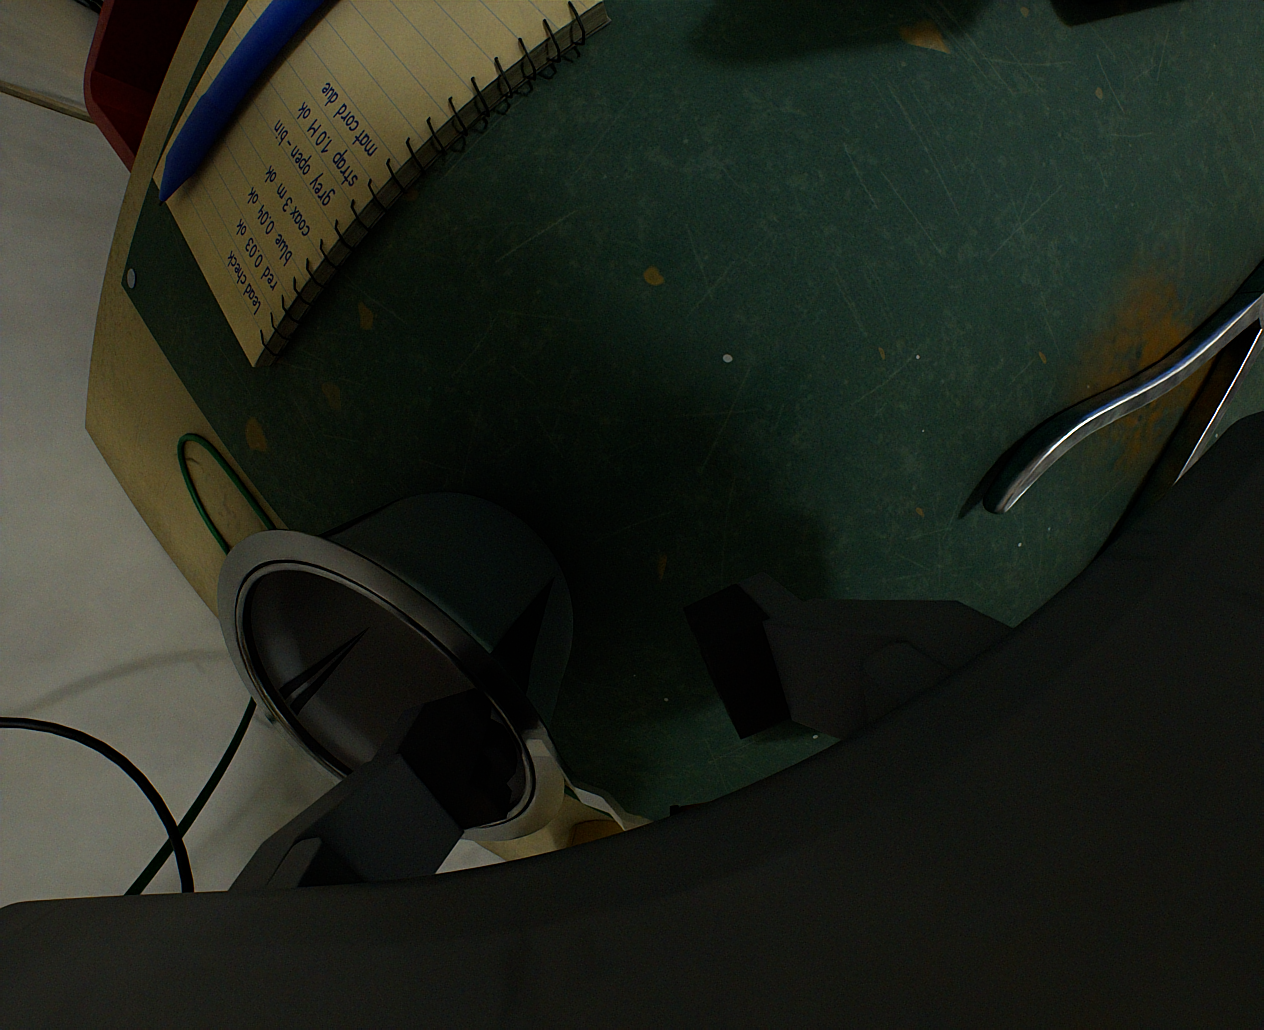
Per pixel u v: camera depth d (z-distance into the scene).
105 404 0.131
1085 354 0.081
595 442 0.110
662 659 0.134
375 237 0.094
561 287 0.096
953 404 0.094
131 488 0.149
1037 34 0.051
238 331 0.099
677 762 0.154
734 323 0.095
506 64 0.067
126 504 0.152
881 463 0.103
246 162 0.077
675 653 0.133
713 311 0.095
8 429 0.103
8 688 0.074
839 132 0.073
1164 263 0.065
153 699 0.124
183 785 0.115
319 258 0.089
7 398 0.105
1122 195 0.062
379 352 0.107
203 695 0.147
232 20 0.063
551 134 0.081
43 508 0.110
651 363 0.101
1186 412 0.079
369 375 0.110
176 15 0.115
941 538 0.108
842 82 0.068
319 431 0.118
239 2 0.061
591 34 0.069
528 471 0.115
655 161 0.082
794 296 0.091
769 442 0.105
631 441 0.109
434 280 0.098
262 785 0.146
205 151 0.073
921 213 0.078
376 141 0.076
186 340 0.110
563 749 0.158
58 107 0.161
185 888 0.051
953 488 0.103
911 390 0.095
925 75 0.063
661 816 0.171
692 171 0.082
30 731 0.075
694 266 0.091
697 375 0.101
